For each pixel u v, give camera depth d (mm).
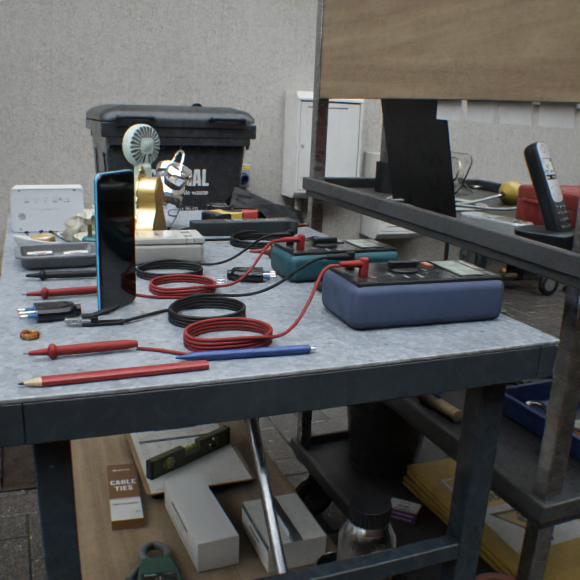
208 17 3592
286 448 2132
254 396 629
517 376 747
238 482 1380
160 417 599
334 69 1457
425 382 700
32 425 557
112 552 1158
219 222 1278
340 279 788
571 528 1365
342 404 668
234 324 743
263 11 3693
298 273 953
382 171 1568
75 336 701
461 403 1282
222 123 2499
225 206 1512
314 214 1609
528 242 899
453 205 1207
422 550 833
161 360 647
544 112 895
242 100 3779
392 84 1235
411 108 1249
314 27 3823
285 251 977
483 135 4433
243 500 1346
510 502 968
